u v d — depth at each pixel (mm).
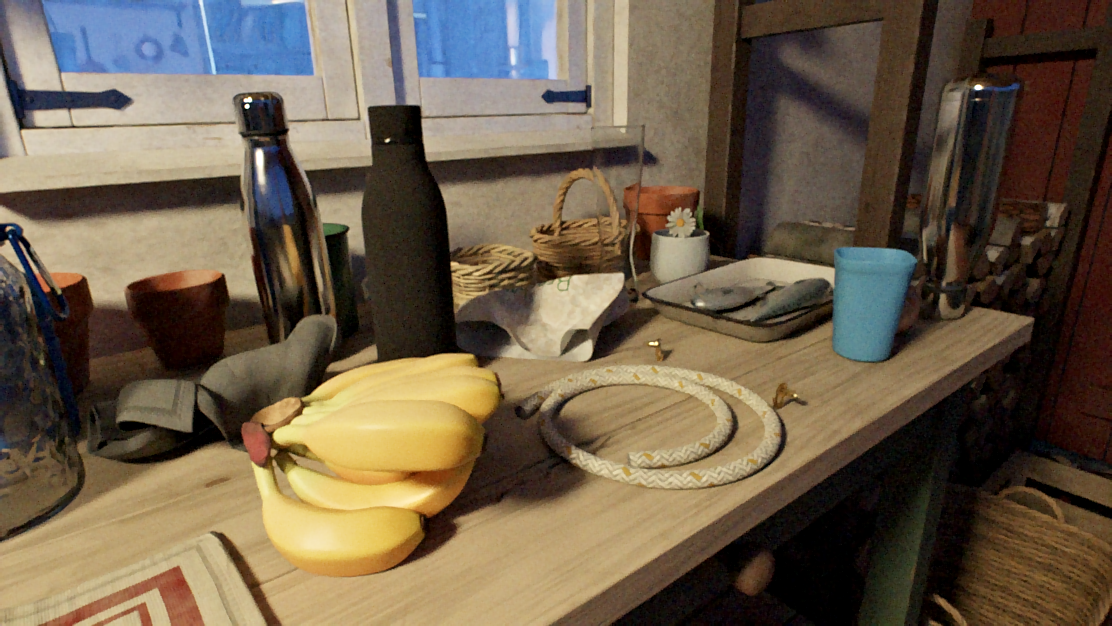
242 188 530
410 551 320
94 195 610
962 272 637
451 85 865
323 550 301
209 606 291
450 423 290
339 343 505
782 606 965
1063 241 1536
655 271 806
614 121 1043
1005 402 1564
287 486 397
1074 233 1515
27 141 597
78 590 305
